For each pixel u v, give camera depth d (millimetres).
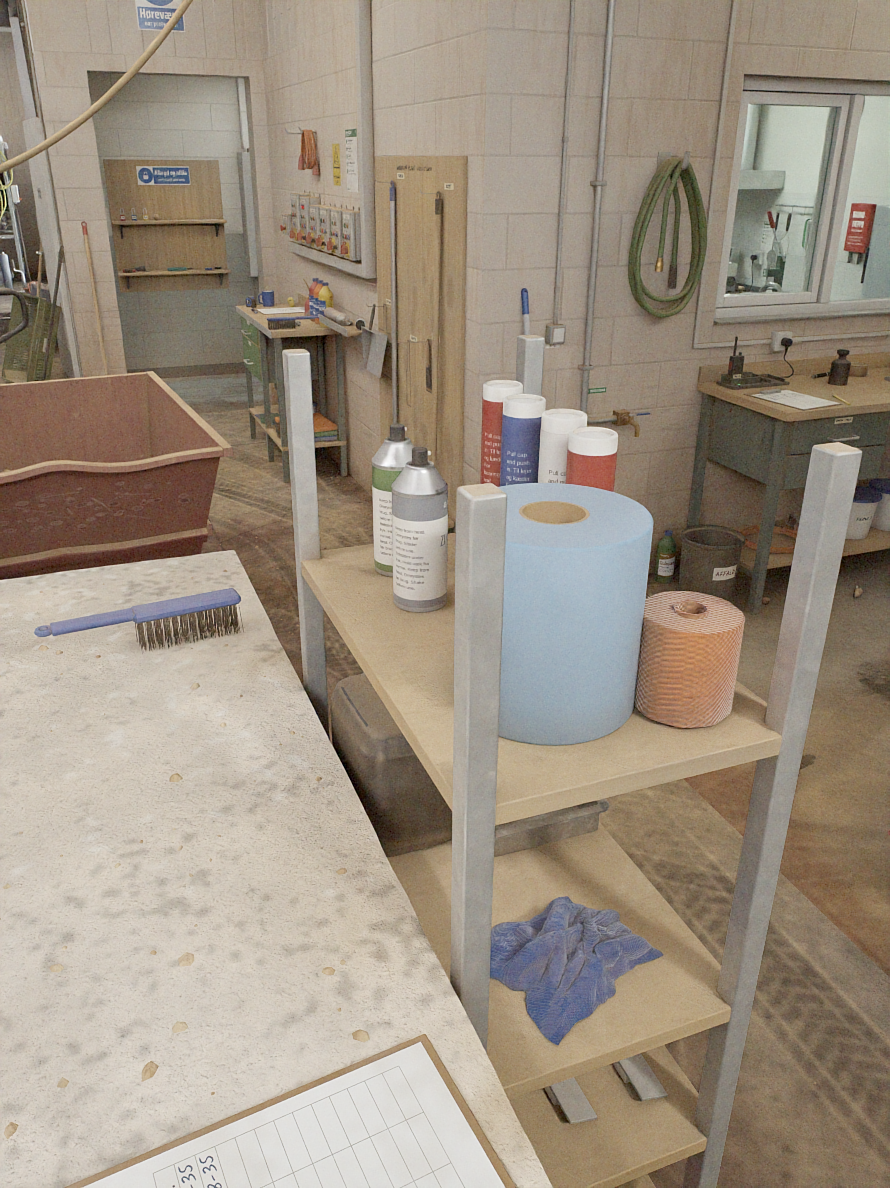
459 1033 807
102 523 3397
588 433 1021
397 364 4643
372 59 4388
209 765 1163
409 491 1081
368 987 851
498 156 3454
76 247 6427
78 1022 814
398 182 4255
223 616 1494
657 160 3686
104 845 1025
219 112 7745
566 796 827
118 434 4431
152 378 4278
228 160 7910
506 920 1171
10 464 4271
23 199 15584
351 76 4707
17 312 8127
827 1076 2017
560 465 1083
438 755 868
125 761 1167
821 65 3782
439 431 4235
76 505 3256
